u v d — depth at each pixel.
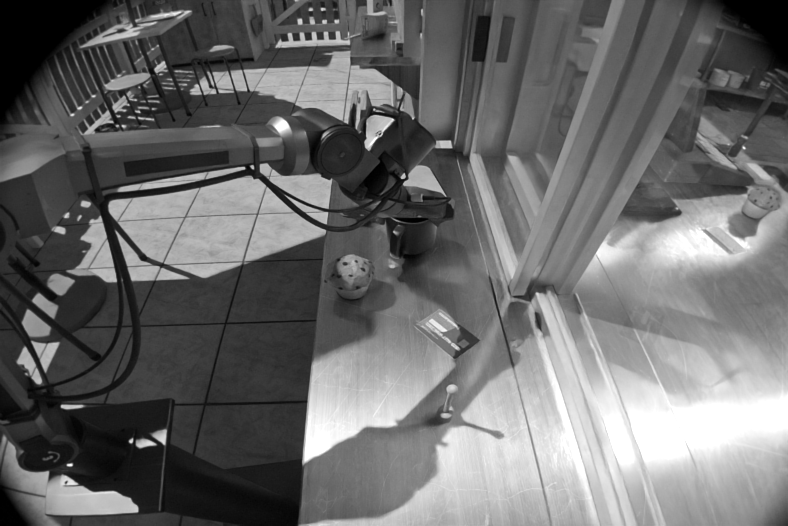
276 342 1.610
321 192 2.282
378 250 0.697
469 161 0.895
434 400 0.515
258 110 3.000
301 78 3.452
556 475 0.455
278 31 3.924
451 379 0.536
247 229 2.059
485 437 0.485
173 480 0.517
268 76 3.498
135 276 1.827
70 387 1.437
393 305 0.617
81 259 1.899
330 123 0.328
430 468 0.459
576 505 0.432
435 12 0.693
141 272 1.845
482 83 0.736
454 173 0.861
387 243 0.709
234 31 3.491
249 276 1.844
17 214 0.197
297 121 0.314
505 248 0.673
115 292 1.760
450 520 0.421
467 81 0.776
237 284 1.811
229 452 1.313
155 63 3.620
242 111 2.995
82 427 0.390
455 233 0.731
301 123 0.326
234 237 2.017
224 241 1.996
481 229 0.740
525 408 0.511
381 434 0.484
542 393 0.525
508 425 0.495
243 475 1.252
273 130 0.313
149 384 1.464
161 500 0.425
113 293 1.756
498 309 0.618
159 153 0.249
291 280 1.832
